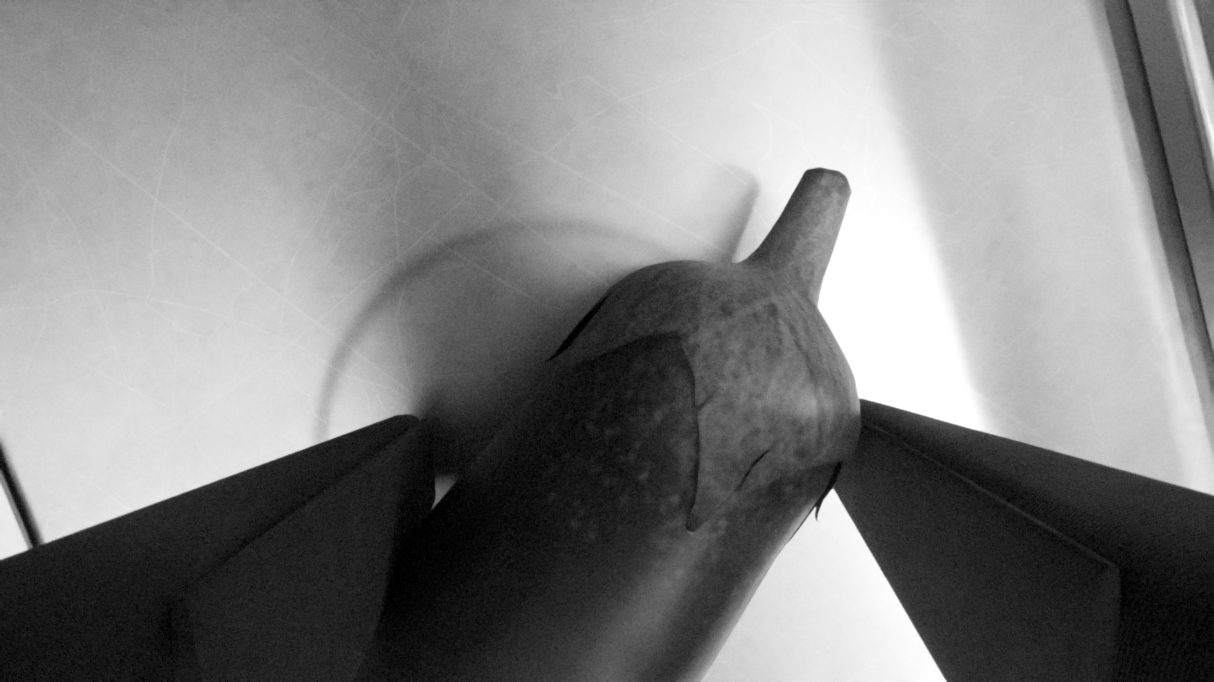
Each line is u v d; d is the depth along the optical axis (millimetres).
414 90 101
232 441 104
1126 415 111
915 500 71
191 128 100
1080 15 105
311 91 101
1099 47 105
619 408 76
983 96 105
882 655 112
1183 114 101
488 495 78
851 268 106
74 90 99
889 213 106
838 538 110
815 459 77
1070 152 107
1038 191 107
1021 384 109
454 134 102
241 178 101
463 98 102
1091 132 106
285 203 102
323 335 104
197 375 103
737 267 85
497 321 105
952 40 104
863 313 107
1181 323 110
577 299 105
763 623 111
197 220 101
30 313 101
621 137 103
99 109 100
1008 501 59
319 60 100
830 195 87
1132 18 105
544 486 75
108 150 100
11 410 103
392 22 100
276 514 60
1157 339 110
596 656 72
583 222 104
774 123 104
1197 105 99
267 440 105
